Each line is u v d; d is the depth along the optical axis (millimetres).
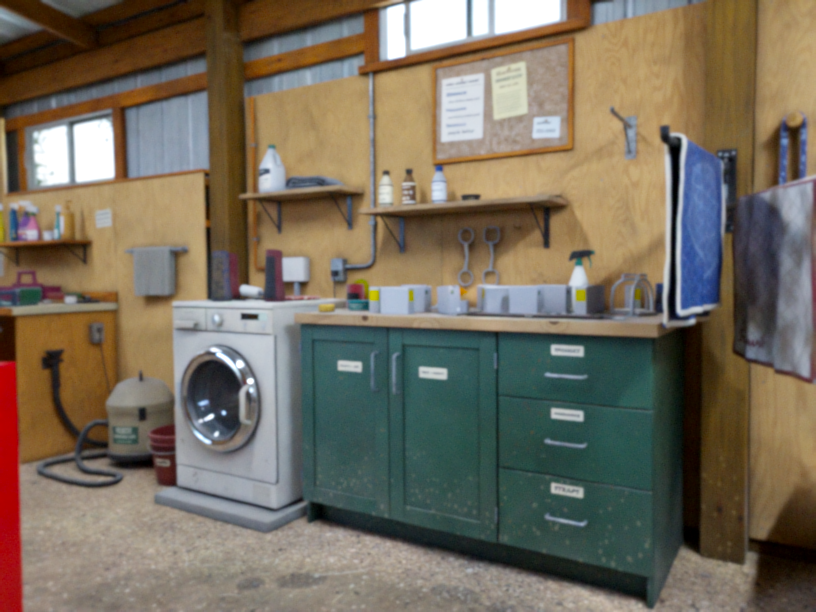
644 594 2004
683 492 2410
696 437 2386
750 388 2288
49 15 3879
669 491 2147
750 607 1953
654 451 1914
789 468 2237
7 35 4419
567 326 1985
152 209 3741
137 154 4066
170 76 3879
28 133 4627
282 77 3421
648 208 2437
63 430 3689
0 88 4702
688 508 2412
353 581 2128
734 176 2172
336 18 3221
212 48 3427
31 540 2498
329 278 3244
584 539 2009
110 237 3956
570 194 2589
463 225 2842
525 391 2088
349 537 2485
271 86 3465
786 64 2190
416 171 2954
